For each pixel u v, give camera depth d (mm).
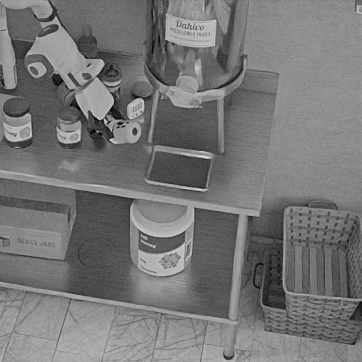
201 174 2917
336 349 3438
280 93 3224
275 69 3161
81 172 2908
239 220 2919
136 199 3320
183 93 2731
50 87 3197
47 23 2767
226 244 3480
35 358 3362
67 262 3390
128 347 3411
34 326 3462
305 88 3192
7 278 3327
